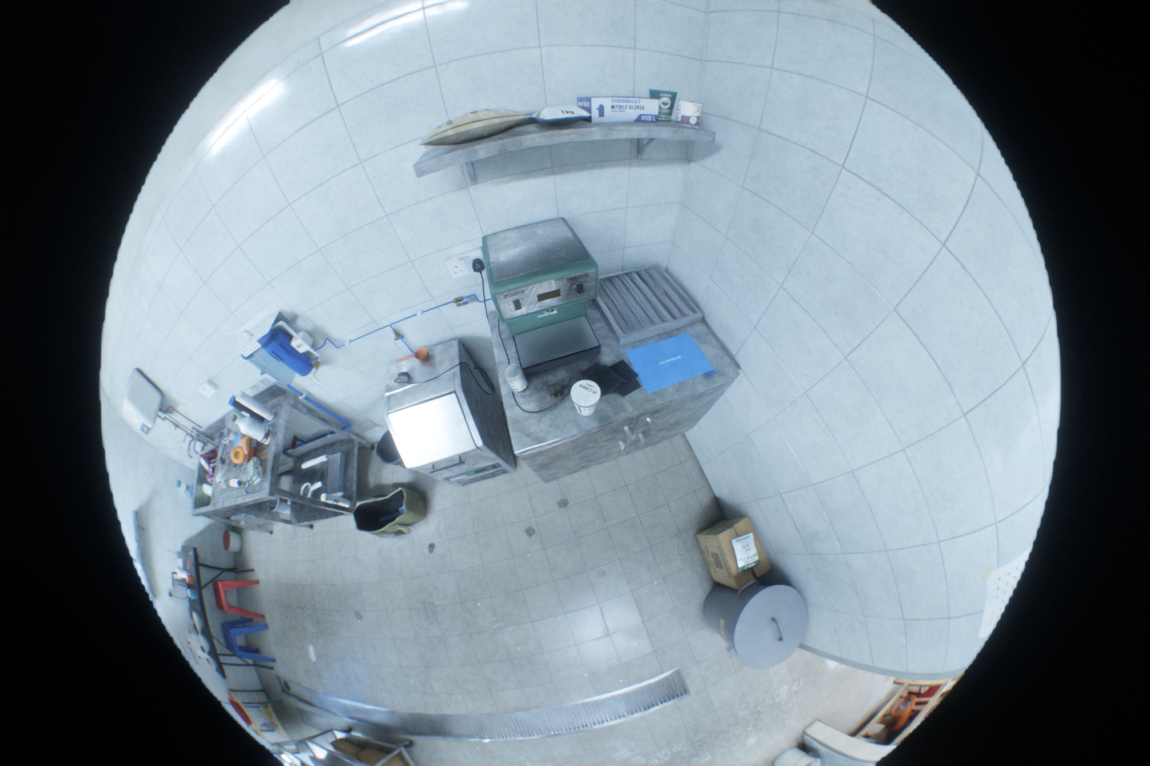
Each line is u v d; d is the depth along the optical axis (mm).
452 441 1055
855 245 405
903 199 235
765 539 1046
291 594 1042
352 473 1406
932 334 276
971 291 153
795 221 545
